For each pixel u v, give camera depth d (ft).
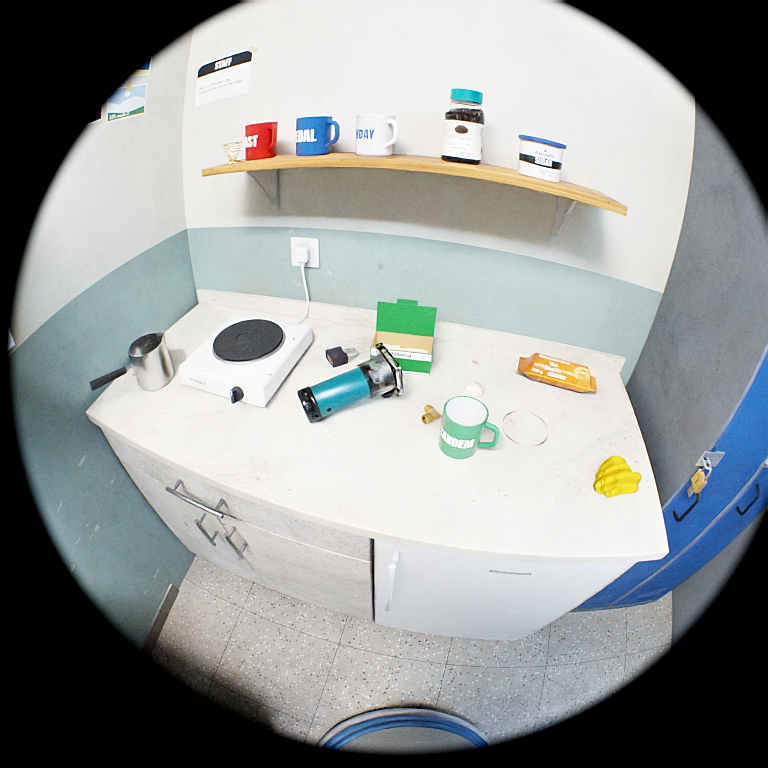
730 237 1.461
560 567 1.829
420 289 3.104
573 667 2.822
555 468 2.139
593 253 2.564
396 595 2.543
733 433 1.494
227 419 2.299
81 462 2.065
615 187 2.199
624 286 2.635
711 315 1.768
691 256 2.032
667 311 2.448
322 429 2.320
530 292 2.896
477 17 1.620
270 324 2.887
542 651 3.132
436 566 2.030
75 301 1.900
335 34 1.876
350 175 2.639
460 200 2.597
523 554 1.654
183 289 3.381
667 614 3.103
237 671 2.640
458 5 1.571
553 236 2.560
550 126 2.075
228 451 2.078
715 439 1.552
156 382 2.398
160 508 2.924
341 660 3.080
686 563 2.493
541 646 3.200
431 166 1.905
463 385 2.779
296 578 2.868
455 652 3.244
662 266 2.424
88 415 2.104
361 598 2.801
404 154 2.411
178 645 2.669
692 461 1.761
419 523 1.810
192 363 2.459
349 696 2.648
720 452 1.587
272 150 2.260
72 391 1.977
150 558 2.938
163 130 2.251
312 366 2.848
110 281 2.281
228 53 1.988
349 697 2.635
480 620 2.709
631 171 2.075
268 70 2.119
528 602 2.267
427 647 3.311
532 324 3.056
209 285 3.531
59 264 1.623
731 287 1.508
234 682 2.483
